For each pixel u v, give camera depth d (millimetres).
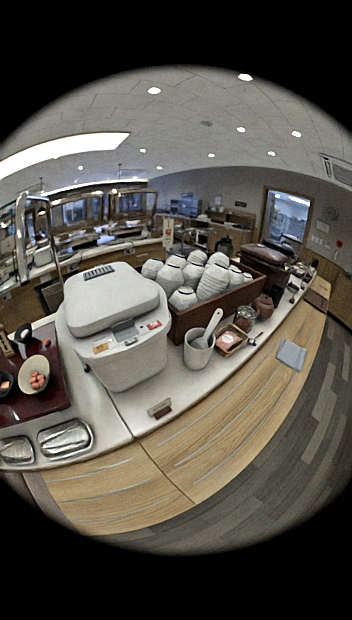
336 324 1955
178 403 391
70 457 200
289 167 1597
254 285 718
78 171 2371
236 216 3432
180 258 750
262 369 537
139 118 766
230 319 690
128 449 298
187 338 476
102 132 899
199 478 240
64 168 1774
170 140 1565
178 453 305
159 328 334
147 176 4871
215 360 516
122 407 363
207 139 1440
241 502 386
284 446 712
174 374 467
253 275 828
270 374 516
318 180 1386
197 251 825
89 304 294
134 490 192
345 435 517
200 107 565
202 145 1726
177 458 292
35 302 1070
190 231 1877
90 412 329
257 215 2990
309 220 2043
